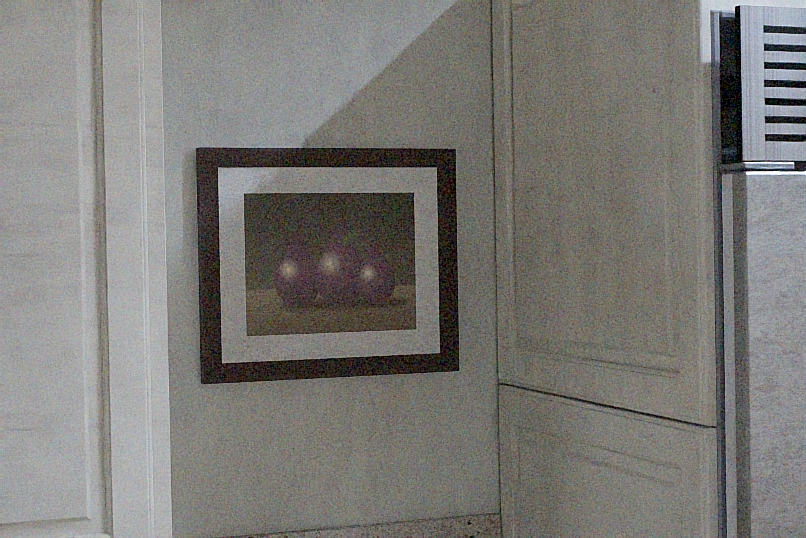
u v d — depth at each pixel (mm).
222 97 2193
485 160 2344
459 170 2329
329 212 2238
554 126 2129
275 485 2228
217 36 2190
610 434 1984
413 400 2305
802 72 1734
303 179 2224
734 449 1735
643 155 1883
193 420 2183
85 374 1793
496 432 2356
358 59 2268
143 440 1814
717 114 1759
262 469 2221
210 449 2192
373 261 2264
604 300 1995
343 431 2265
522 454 2264
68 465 1784
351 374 2246
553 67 2127
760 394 1708
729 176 1732
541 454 2198
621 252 1945
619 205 1948
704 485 1764
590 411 2039
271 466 2226
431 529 2294
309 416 2246
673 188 1828
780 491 1719
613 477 1982
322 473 2254
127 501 1808
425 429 2313
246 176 2193
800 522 1730
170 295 2169
